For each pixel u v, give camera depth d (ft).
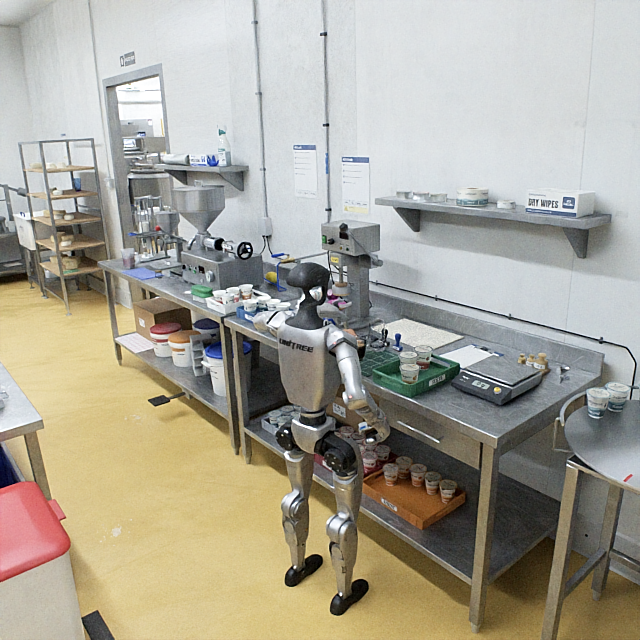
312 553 8.007
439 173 8.329
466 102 7.697
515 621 6.730
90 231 21.464
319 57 9.718
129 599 7.249
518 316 7.838
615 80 6.148
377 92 8.891
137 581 7.554
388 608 7.014
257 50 10.960
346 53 9.208
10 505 5.570
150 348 13.719
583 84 6.431
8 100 23.698
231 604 7.148
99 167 19.214
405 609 6.988
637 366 6.691
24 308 20.126
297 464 6.946
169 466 10.234
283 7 10.137
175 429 11.523
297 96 10.401
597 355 6.821
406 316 9.203
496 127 7.435
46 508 5.560
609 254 6.661
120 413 12.247
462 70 7.626
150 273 12.586
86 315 19.085
